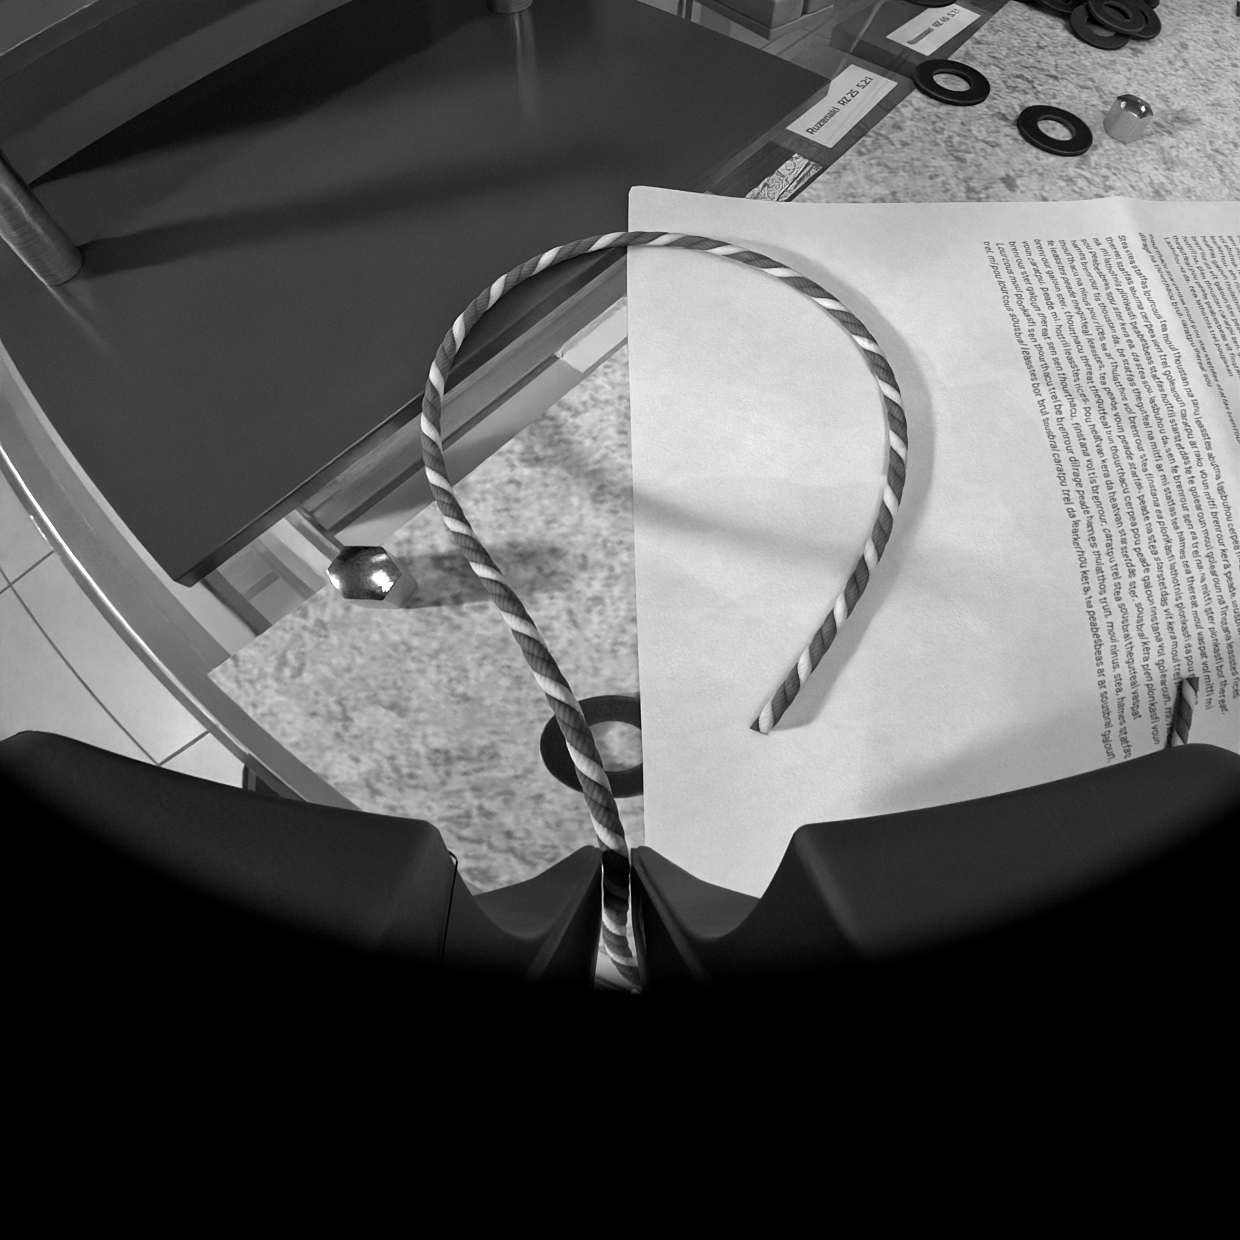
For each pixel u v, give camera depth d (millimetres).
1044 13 309
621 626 143
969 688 129
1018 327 196
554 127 237
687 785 115
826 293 199
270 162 225
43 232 177
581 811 111
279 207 213
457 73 256
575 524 160
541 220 212
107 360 174
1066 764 112
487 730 124
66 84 219
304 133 235
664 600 147
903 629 141
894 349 192
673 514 161
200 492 151
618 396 183
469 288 195
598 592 148
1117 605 140
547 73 256
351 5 286
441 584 148
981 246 216
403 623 141
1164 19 317
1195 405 175
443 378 174
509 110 243
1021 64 281
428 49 265
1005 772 113
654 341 193
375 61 260
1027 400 181
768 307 201
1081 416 177
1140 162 245
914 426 177
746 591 148
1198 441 168
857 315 199
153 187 217
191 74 259
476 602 145
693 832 107
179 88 258
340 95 248
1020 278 208
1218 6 333
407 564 151
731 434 176
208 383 172
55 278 187
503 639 140
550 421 178
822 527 159
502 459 170
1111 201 227
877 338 194
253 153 228
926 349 192
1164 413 175
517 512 161
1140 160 245
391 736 121
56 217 207
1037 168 240
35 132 218
